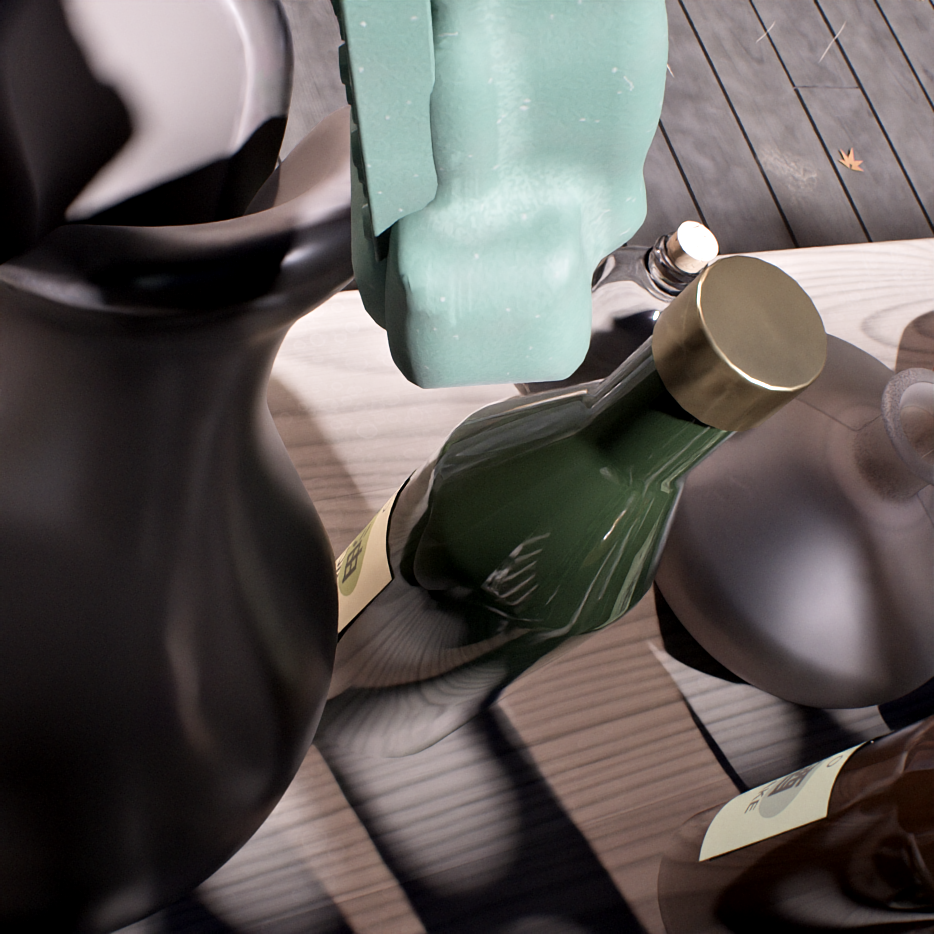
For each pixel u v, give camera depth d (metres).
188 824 0.277
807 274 0.624
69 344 0.177
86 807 0.256
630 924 0.464
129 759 0.253
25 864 0.263
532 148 0.099
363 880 0.436
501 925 0.447
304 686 0.291
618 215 0.107
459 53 0.090
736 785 0.502
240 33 0.181
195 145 0.194
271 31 0.185
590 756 0.484
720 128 2.003
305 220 0.154
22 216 0.176
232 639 0.254
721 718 0.511
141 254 0.151
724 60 2.072
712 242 0.464
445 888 0.445
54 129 0.180
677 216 1.892
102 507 0.211
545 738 0.480
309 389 0.501
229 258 0.150
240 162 0.194
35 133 0.174
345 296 0.524
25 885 0.268
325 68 1.766
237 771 0.278
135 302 0.151
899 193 2.103
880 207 2.071
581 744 0.485
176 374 0.181
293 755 0.302
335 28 1.801
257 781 0.289
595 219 0.107
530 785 0.471
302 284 0.155
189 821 0.276
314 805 0.440
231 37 0.181
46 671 0.233
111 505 0.211
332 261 0.156
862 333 0.622
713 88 2.034
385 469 0.500
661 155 1.930
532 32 0.090
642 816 0.482
